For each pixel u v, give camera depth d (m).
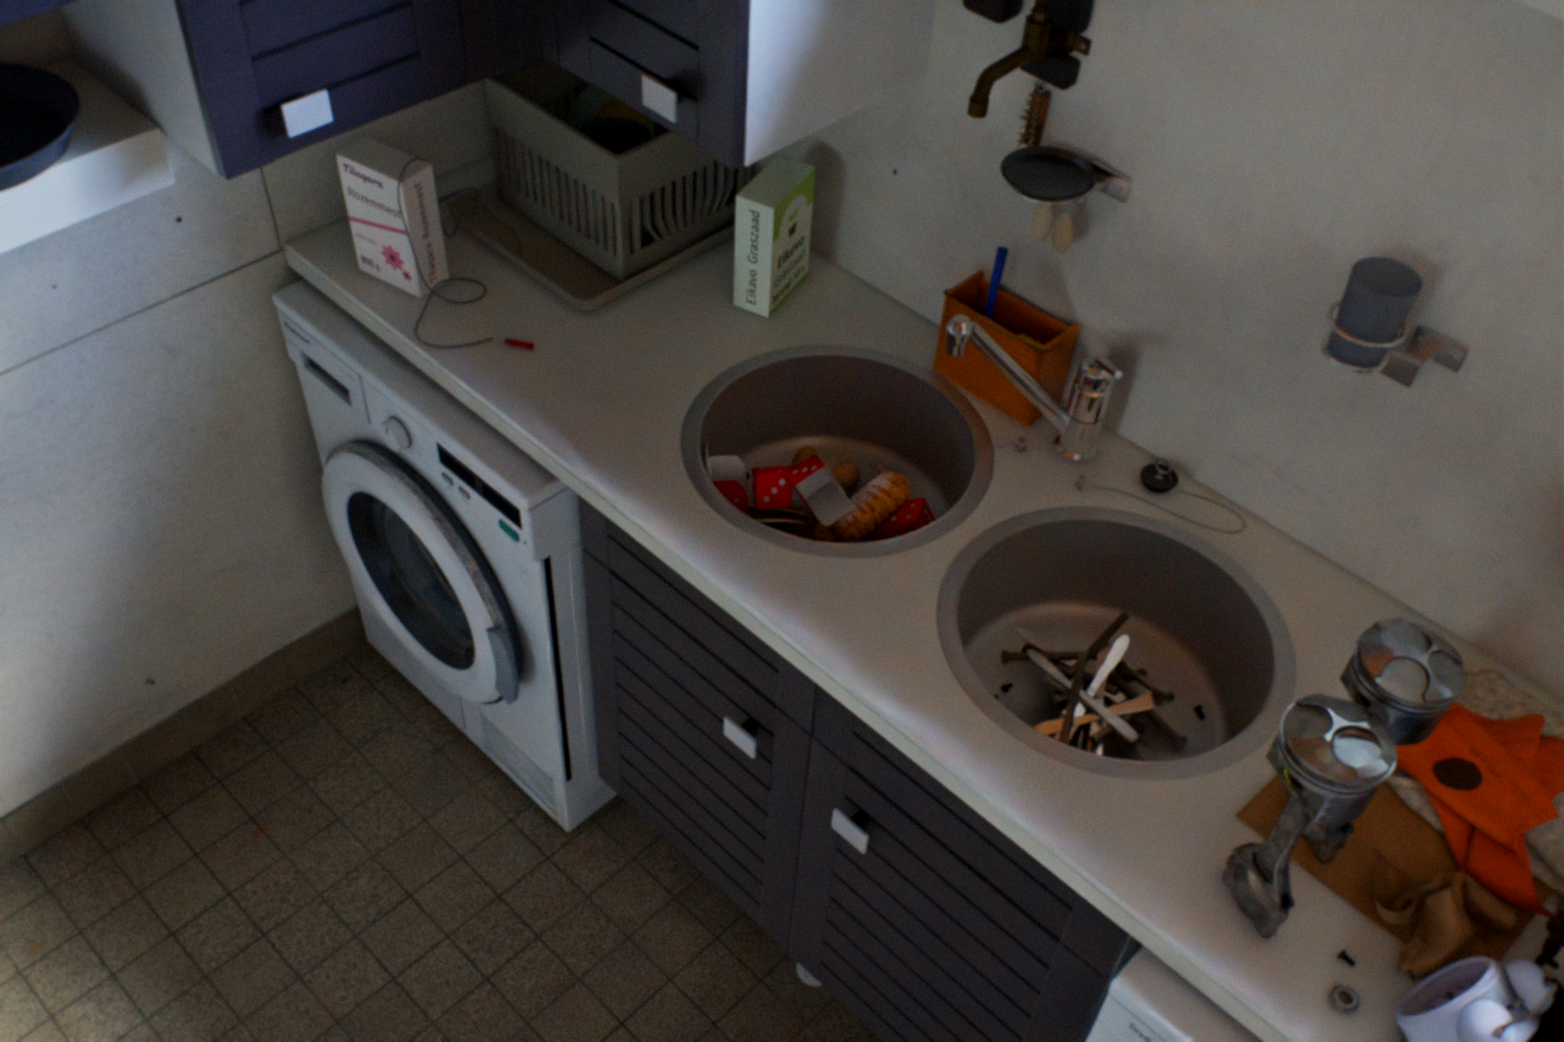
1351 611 1.736
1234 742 1.587
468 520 2.063
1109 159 1.725
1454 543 1.658
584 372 1.962
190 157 1.941
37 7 1.393
